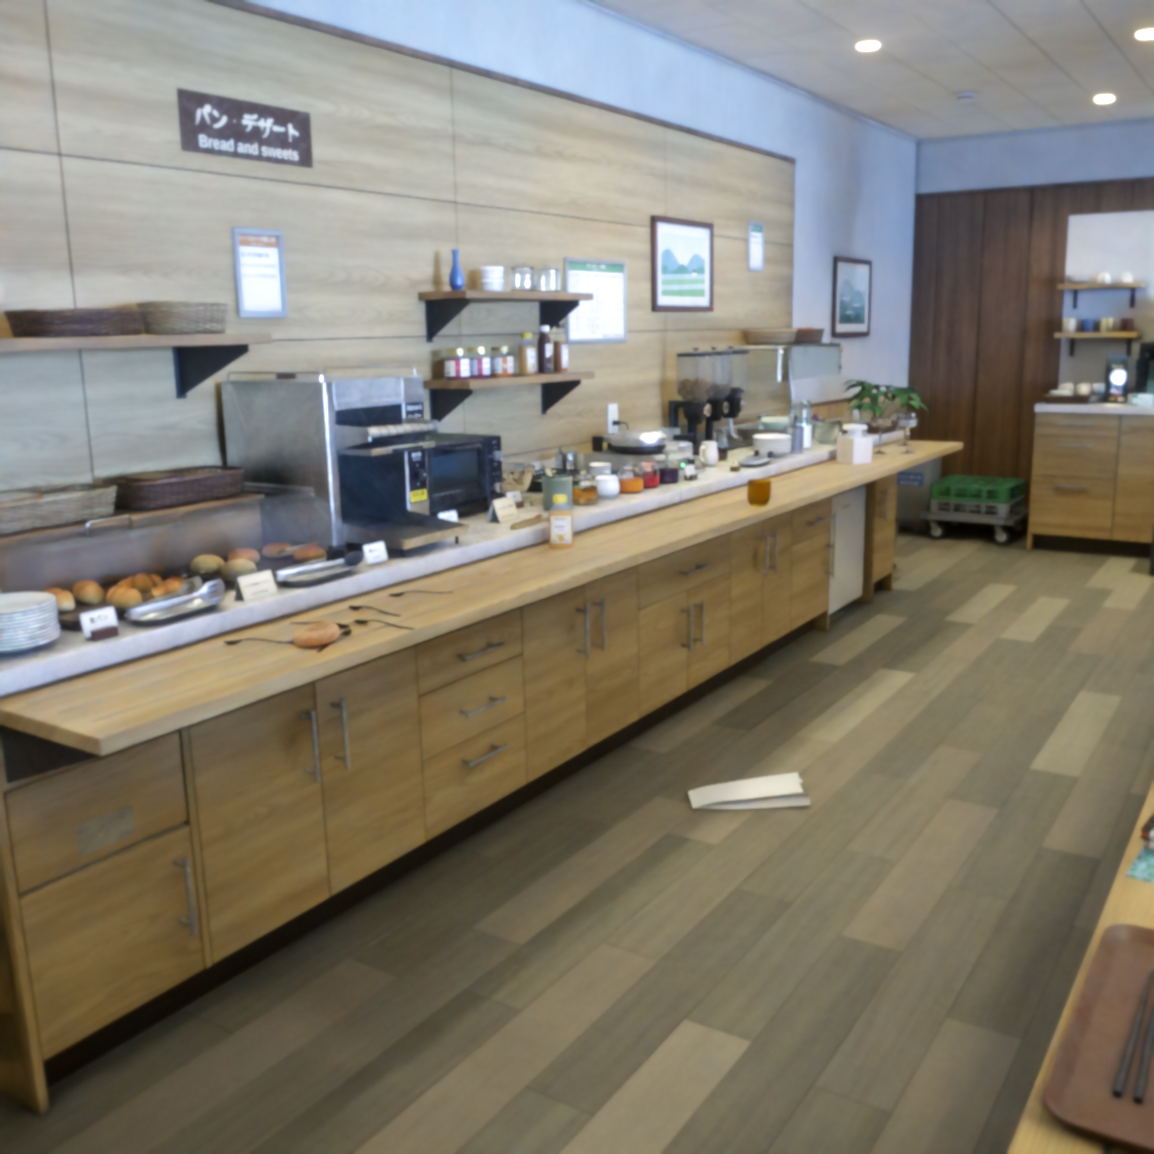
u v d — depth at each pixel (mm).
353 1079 2165
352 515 3092
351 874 2720
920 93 6040
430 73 3571
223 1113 2073
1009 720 4049
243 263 3033
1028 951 2556
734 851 3084
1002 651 4899
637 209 4695
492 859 3066
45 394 2603
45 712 1847
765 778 3460
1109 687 4387
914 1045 2232
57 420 2635
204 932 2357
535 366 4011
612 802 3421
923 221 7682
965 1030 2275
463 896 2867
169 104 2796
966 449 7816
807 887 2876
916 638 5130
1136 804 3320
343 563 2601
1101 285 6945
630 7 4327
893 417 7755
